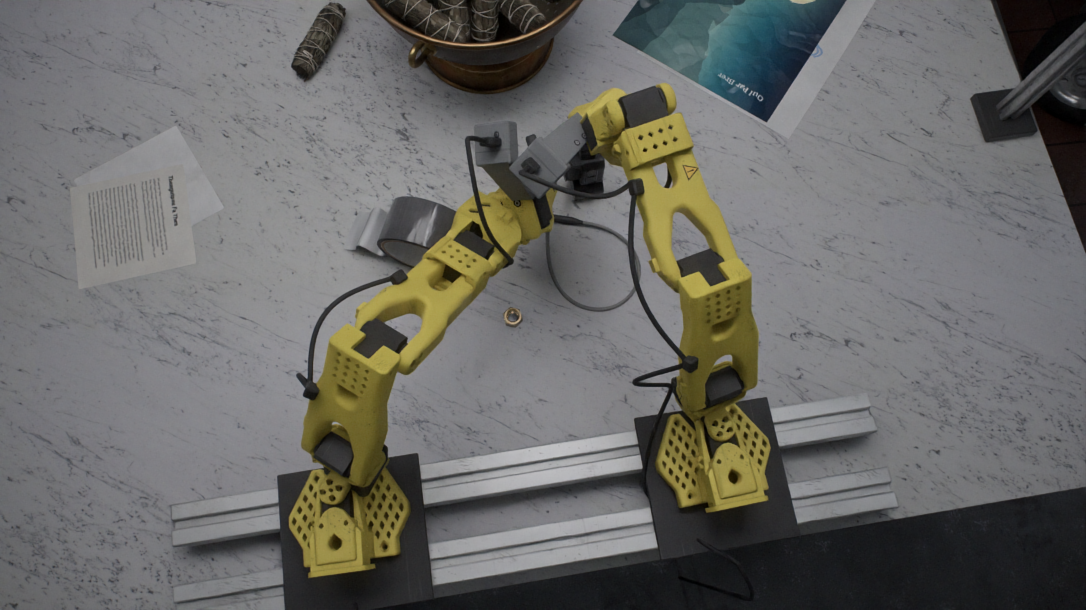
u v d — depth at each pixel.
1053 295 0.870
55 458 0.804
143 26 0.952
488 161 0.675
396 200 0.809
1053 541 1.550
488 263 0.666
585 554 0.746
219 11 0.959
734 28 0.962
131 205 0.883
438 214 0.790
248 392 0.826
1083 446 0.823
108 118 0.916
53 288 0.855
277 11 0.961
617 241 0.881
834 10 0.969
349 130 0.916
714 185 0.902
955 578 1.527
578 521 0.755
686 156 0.600
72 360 0.833
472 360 0.839
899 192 0.903
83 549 0.779
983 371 0.844
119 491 0.795
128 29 0.950
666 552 0.742
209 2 0.963
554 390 0.831
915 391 0.837
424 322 0.611
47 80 0.929
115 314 0.848
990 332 0.857
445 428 0.818
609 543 0.749
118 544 0.781
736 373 0.662
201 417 0.818
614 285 0.866
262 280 0.862
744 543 0.745
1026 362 0.848
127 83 0.929
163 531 0.785
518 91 0.934
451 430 0.818
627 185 0.617
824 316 0.859
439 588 0.773
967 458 0.817
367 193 0.893
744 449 0.713
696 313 0.578
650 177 0.597
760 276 0.872
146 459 0.805
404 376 0.833
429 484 0.769
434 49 0.784
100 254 0.867
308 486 0.737
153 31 0.950
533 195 0.712
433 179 0.899
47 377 0.827
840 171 0.910
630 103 0.592
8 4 0.958
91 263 0.864
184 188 0.890
